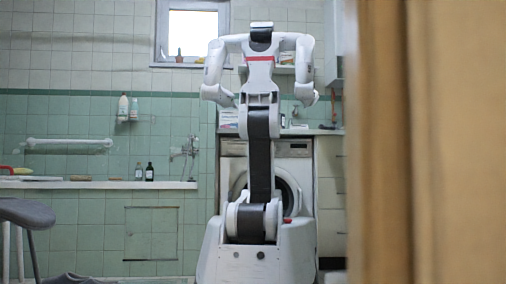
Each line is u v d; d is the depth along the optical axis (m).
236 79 3.315
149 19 3.300
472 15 0.413
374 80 0.478
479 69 0.407
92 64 3.226
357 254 0.496
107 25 3.266
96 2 3.276
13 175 2.455
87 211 2.445
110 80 3.226
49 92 3.176
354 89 0.515
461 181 0.397
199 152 2.505
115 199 2.466
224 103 2.335
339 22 3.090
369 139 0.492
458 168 0.399
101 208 2.454
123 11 3.288
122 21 3.279
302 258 1.764
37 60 3.191
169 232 2.474
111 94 3.216
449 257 0.391
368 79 0.497
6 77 3.159
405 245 0.455
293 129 2.638
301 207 2.578
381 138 0.464
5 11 3.208
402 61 0.475
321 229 2.612
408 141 0.467
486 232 0.392
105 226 2.446
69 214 2.434
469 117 0.403
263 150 2.076
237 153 2.661
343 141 2.680
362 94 0.498
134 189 2.481
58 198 2.440
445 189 0.397
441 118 0.404
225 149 2.657
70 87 3.194
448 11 0.414
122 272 2.429
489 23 0.411
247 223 1.720
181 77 3.278
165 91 3.257
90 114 3.187
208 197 2.484
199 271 1.816
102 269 2.423
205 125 2.524
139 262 2.443
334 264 2.663
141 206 2.472
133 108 3.146
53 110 3.166
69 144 3.152
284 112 3.324
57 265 2.401
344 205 2.640
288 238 1.708
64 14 3.245
